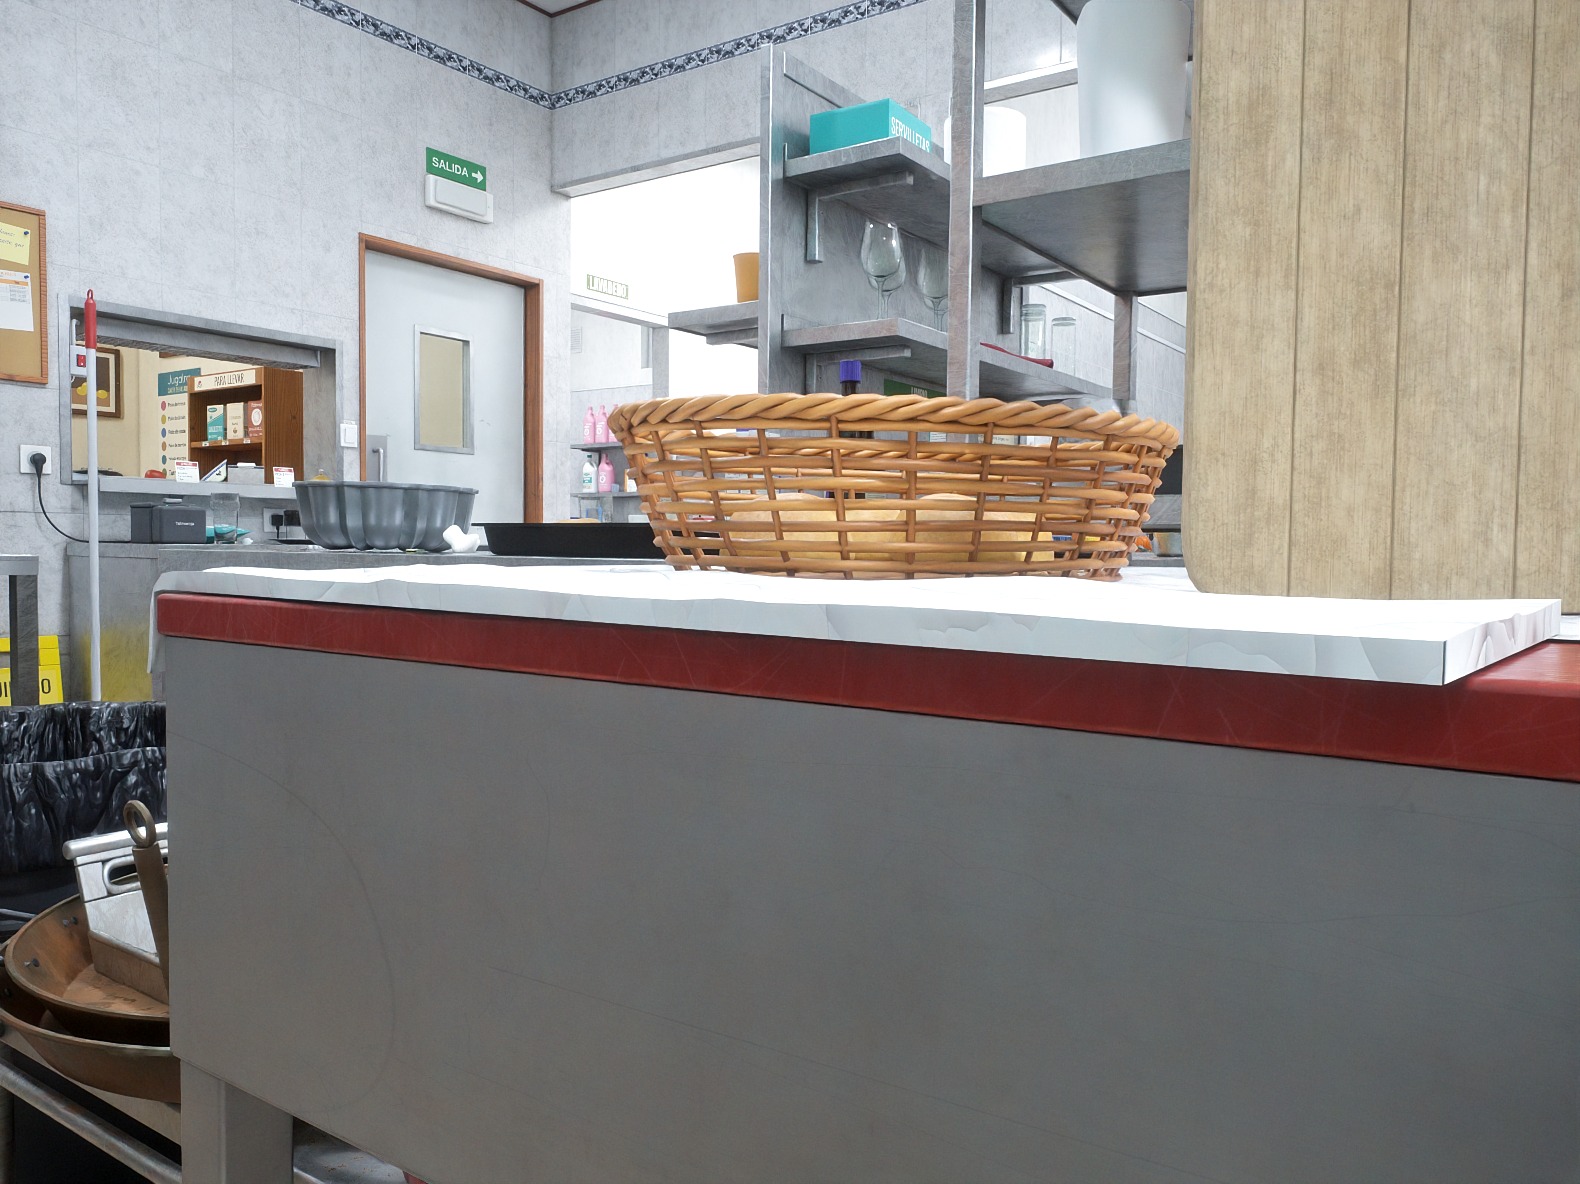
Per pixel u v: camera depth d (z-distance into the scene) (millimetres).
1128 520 798
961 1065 335
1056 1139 319
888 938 348
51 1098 885
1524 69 487
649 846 402
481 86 4854
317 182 4258
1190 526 507
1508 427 493
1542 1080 254
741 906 380
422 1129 478
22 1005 983
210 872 567
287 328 4181
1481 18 487
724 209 6593
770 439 607
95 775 1213
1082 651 279
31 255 3490
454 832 461
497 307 5063
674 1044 398
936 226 2403
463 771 457
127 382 7274
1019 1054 325
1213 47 498
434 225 4684
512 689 440
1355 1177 276
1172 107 1269
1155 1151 304
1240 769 289
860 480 608
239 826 551
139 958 1009
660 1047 402
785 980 370
